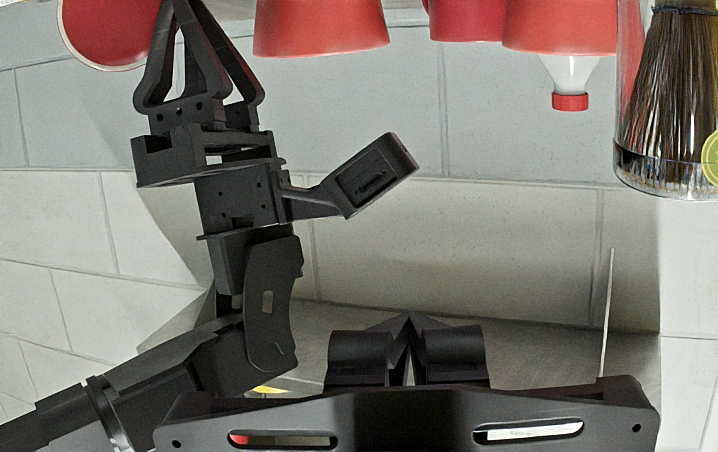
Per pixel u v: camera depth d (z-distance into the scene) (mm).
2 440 314
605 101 771
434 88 841
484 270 905
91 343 1254
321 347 889
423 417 181
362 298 987
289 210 383
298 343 902
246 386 371
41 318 1294
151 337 933
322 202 370
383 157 356
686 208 778
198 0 395
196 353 351
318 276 1000
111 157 1064
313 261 994
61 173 1121
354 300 993
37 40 1040
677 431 885
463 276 919
